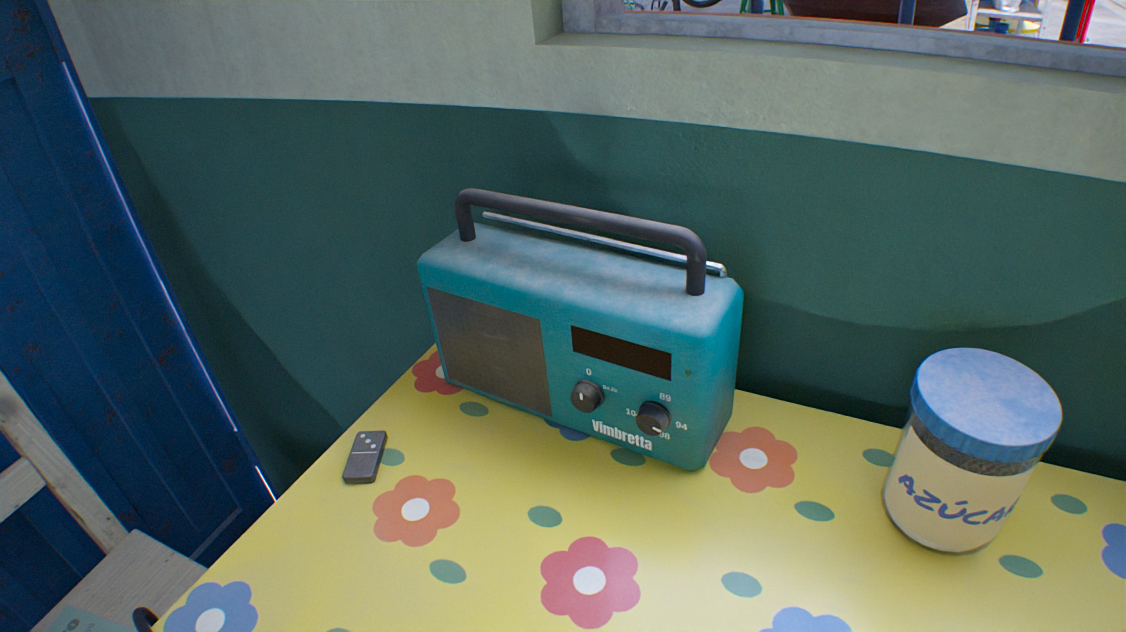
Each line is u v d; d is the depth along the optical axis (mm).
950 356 353
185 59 635
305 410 955
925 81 344
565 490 430
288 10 533
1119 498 368
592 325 398
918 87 347
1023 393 322
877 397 478
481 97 495
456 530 409
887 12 766
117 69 705
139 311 945
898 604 335
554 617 353
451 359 500
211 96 648
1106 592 318
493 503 426
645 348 384
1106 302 356
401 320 706
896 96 356
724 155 430
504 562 386
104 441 934
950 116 347
